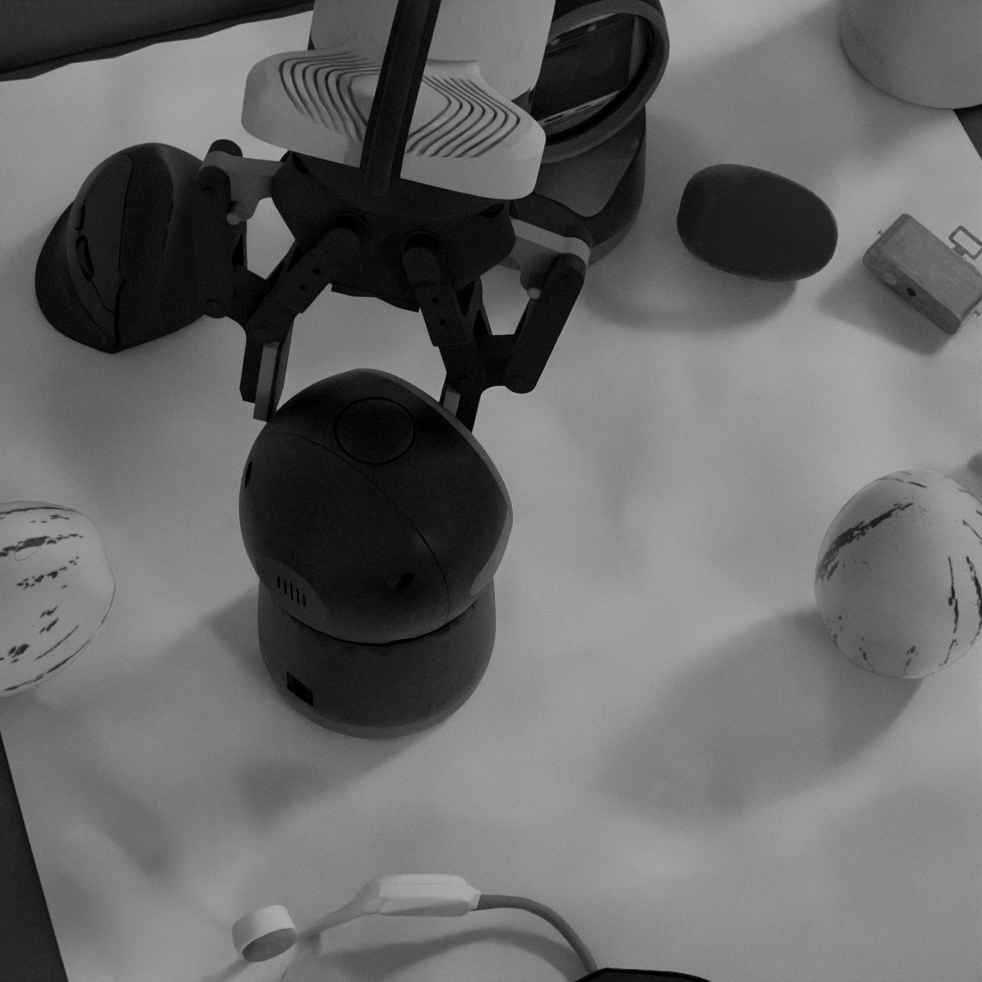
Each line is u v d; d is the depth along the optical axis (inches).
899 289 41.44
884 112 44.17
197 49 44.46
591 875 35.39
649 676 37.40
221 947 34.64
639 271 41.85
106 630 37.52
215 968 34.46
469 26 28.12
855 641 35.88
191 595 37.95
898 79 43.89
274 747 36.51
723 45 44.97
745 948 34.81
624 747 36.60
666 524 38.94
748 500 39.22
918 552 34.72
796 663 37.56
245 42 44.59
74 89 43.87
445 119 27.45
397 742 36.61
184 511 38.81
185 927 34.80
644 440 39.84
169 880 35.22
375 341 40.79
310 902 35.09
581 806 36.00
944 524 34.77
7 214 42.16
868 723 36.98
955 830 36.07
